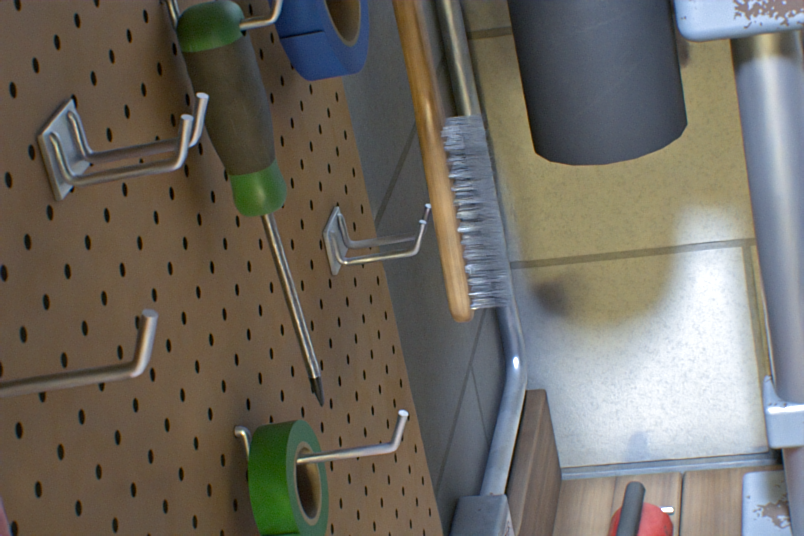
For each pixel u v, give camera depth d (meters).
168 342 0.838
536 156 1.689
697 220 1.692
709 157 1.663
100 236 0.775
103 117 0.791
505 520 1.460
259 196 0.898
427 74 1.053
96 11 0.795
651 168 1.676
